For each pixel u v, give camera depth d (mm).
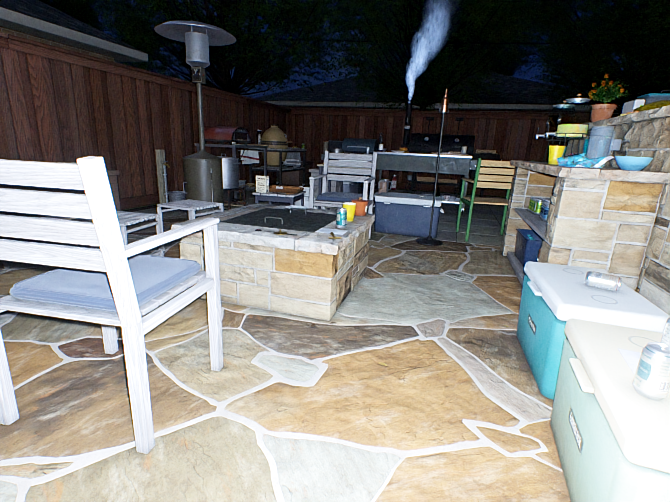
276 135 7418
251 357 1727
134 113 5092
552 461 1217
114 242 956
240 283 2228
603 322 1386
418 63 12985
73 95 4263
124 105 4916
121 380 1522
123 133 4962
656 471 762
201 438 1244
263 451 1207
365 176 3954
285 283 2136
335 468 1153
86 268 1015
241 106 7558
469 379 1636
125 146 5016
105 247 956
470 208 4068
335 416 1375
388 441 1269
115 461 1141
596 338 1158
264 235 2075
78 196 925
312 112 9558
